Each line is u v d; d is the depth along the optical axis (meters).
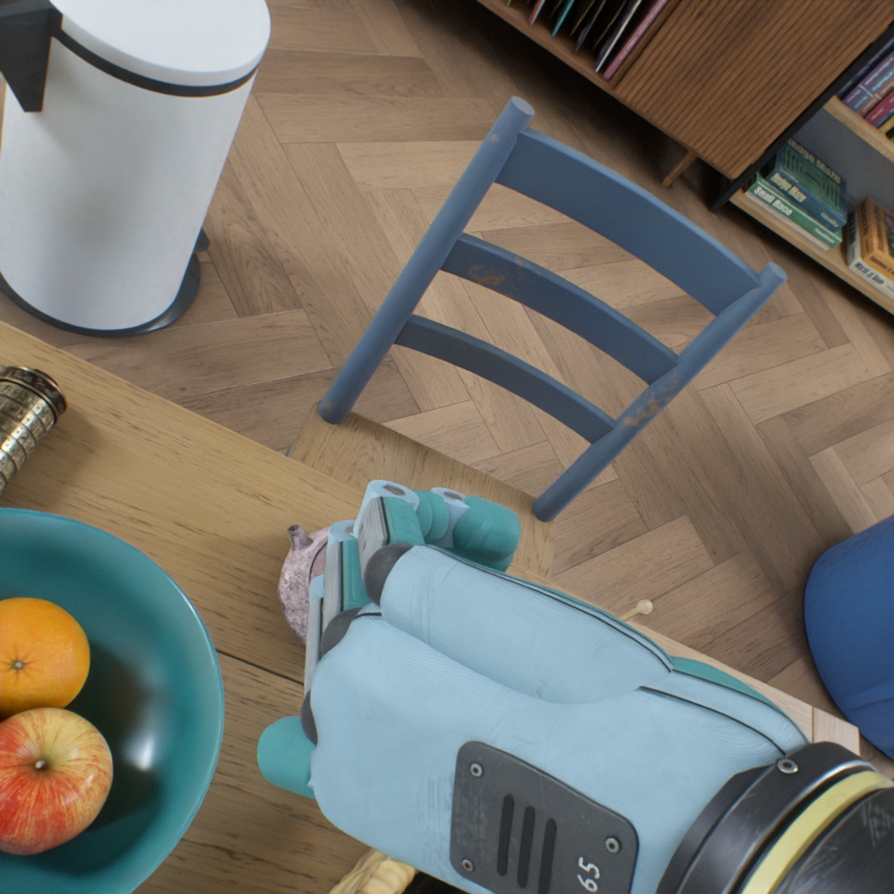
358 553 0.227
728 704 0.164
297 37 2.134
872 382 2.825
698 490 2.162
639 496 2.046
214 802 0.606
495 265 0.984
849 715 2.055
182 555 0.669
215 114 1.199
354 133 2.089
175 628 0.578
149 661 0.589
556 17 2.429
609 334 1.049
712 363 2.423
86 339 1.516
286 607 0.655
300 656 0.682
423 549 0.189
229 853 0.597
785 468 2.384
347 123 2.092
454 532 0.239
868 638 1.970
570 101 2.636
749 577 2.119
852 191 3.039
